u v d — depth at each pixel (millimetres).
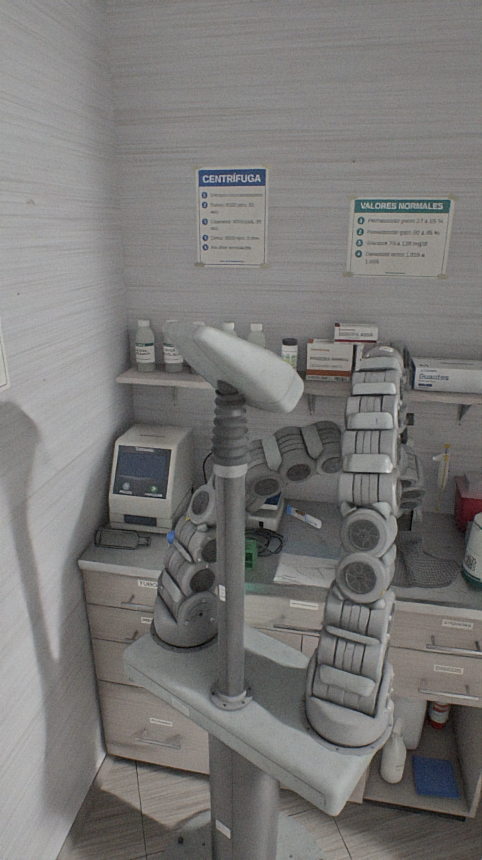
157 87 1475
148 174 1564
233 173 1516
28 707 1317
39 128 1178
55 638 1428
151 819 1694
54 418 1343
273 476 1125
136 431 1703
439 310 1539
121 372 1726
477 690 1403
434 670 1406
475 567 1375
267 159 1486
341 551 970
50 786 1453
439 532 1639
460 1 1271
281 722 1045
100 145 1463
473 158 1386
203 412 1805
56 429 1357
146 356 1652
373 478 959
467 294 1508
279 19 1360
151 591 1502
